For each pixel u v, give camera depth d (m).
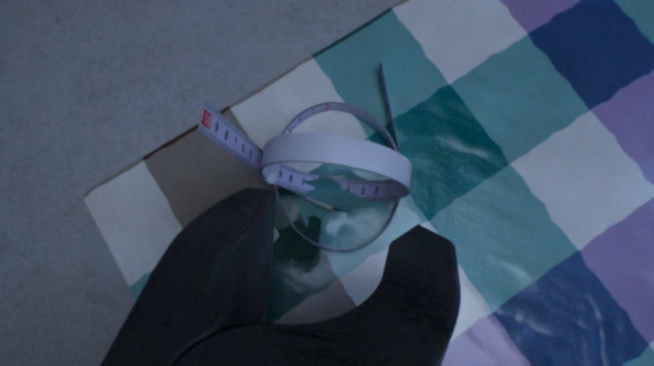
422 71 0.301
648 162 0.285
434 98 0.297
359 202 0.276
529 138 0.290
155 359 0.105
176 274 0.128
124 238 0.281
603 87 0.296
